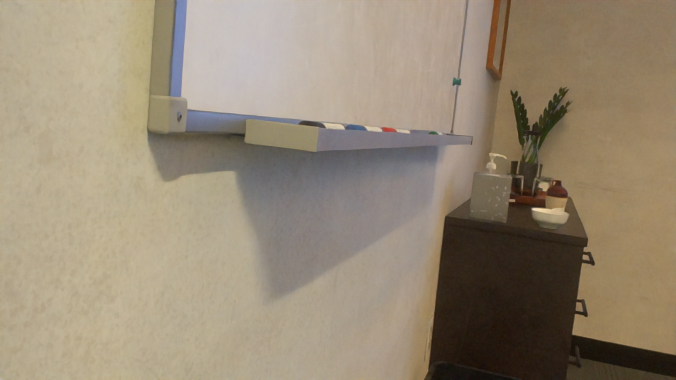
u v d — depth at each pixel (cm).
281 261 71.3
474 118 235.6
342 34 77.7
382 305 124.5
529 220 204.2
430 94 138.4
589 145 310.3
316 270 83.4
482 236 189.7
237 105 54.0
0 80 32.1
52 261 37.3
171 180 48.1
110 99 40.4
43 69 34.8
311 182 77.4
